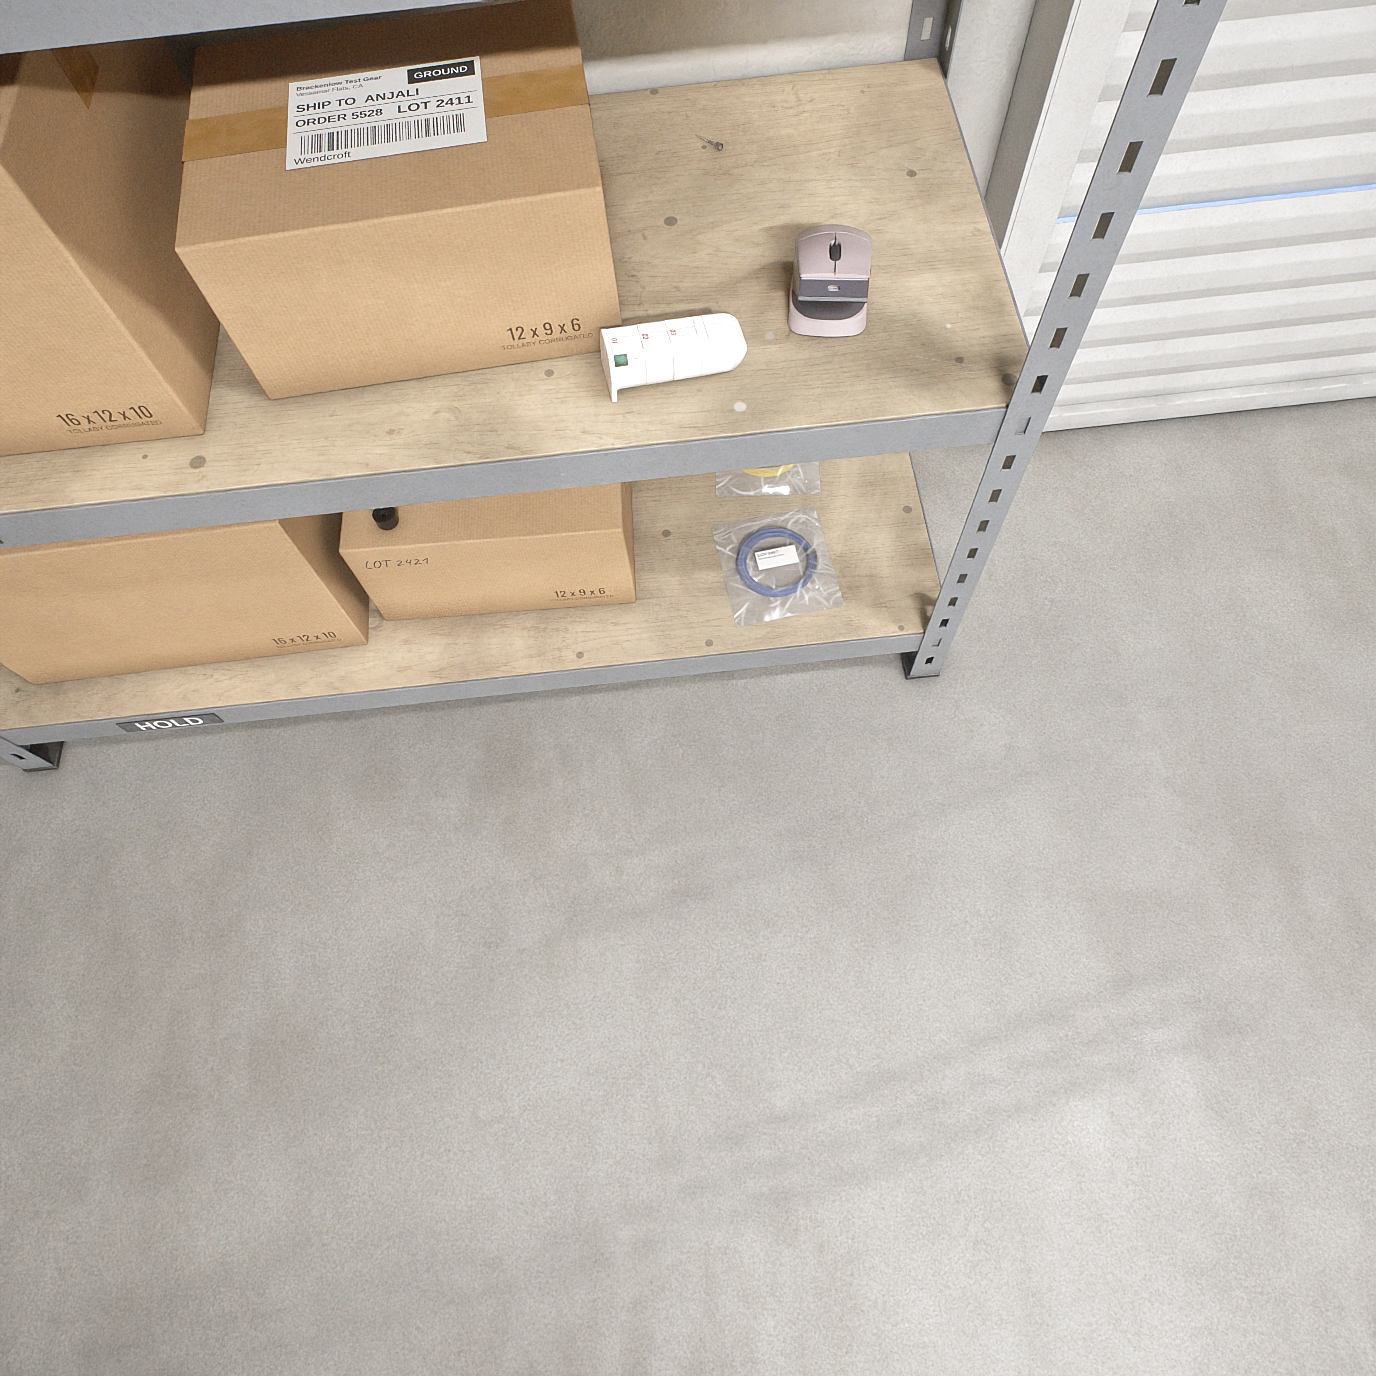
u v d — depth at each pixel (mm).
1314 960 1111
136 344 745
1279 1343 964
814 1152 1055
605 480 848
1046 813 1197
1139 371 1356
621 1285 1012
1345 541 1334
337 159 737
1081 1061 1079
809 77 996
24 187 628
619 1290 1011
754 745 1253
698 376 840
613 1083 1094
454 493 845
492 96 760
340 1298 1020
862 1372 971
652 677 1213
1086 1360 966
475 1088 1099
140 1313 1023
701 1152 1060
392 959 1163
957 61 1011
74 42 489
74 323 720
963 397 817
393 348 818
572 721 1279
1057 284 690
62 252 666
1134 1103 1059
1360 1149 1031
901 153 943
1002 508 940
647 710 1281
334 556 1120
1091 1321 980
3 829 1256
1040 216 1091
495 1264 1026
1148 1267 996
